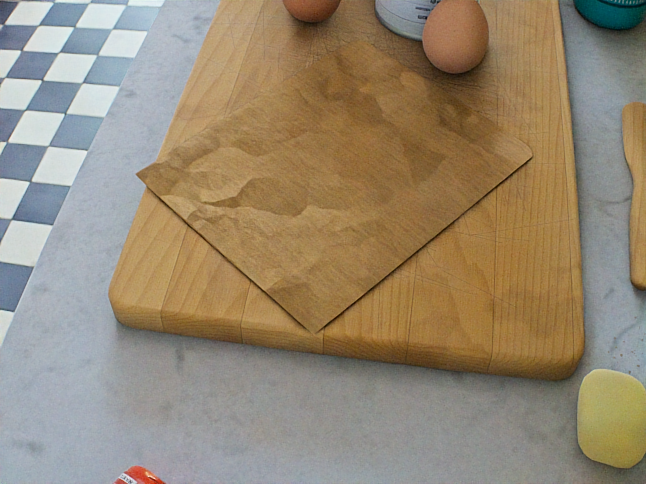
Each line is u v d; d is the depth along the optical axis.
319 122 0.514
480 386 0.424
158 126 0.543
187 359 0.433
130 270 0.444
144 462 0.396
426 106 0.524
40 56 2.022
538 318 0.426
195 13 0.622
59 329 0.444
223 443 0.404
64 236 0.485
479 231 0.462
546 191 0.481
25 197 1.720
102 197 0.504
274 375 0.428
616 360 0.433
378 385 0.425
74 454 0.398
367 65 0.549
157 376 0.427
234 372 0.429
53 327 0.444
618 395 0.384
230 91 0.534
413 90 0.533
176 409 0.415
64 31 2.086
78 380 0.424
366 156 0.496
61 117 1.876
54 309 0.452
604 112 0.556
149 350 0.436
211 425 0.410
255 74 0.545
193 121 0.517
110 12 2.134
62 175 1.759
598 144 0.536
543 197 0.478
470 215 0.469
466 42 0.512
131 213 0.496
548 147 0.504
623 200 0.505
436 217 0.466
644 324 0.447
